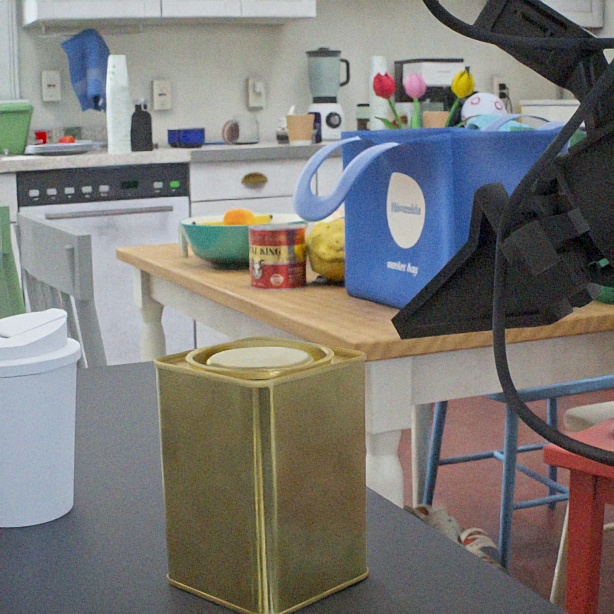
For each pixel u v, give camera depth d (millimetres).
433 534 618
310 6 4270
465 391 1537
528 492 3050
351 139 1624
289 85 4629
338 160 4114
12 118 3999
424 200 1570
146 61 4373
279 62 4596
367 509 661
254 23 4488
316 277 1957
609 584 2419
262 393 496
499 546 2429
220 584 531
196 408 523
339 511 541
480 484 3133
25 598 540
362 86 4762
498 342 419
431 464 2743
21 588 552
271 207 4037
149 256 2308
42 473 638
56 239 1435
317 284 1878
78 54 4009
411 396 1477
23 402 621
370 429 1465
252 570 513
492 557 2485
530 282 434
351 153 1693
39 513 642
